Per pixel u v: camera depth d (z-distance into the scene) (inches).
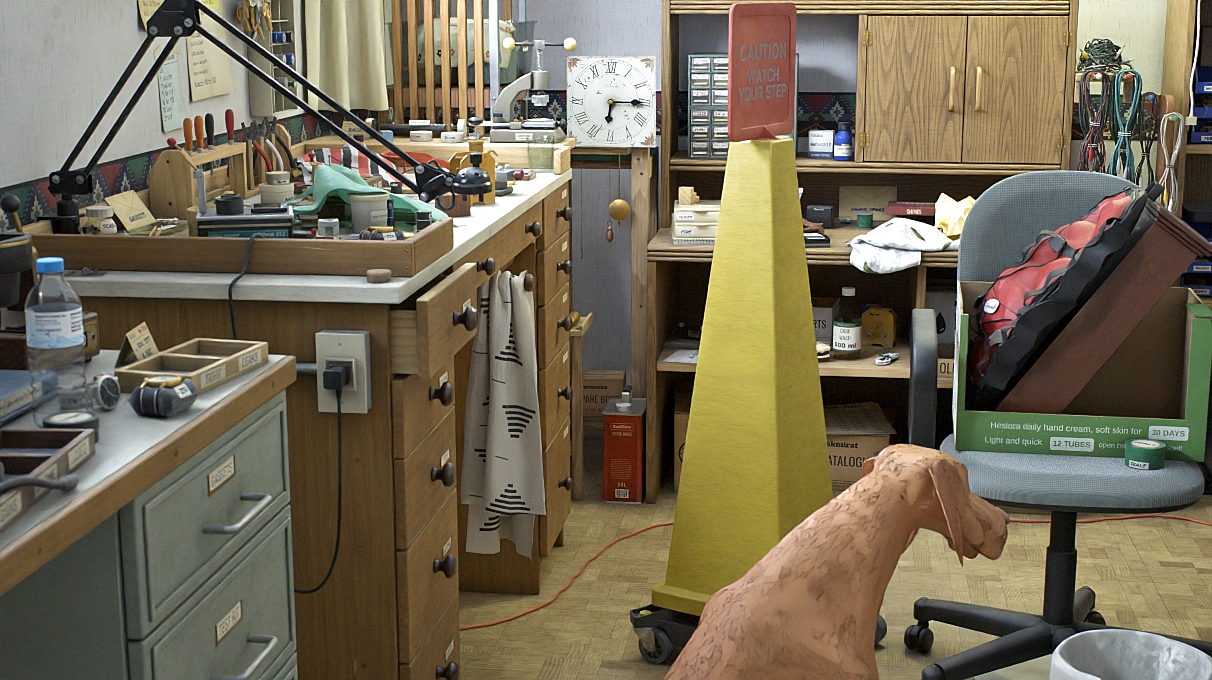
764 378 127.37
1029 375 123.10
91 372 79.97
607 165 176.45
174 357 78.90
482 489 131.47
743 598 92.09
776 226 126.40
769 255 126.34
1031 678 130.47
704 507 131.14
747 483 128.88
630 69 171.17
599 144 173.17
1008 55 173.00
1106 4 181.91
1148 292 120.41
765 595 91.92
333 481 98.18
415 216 119.73
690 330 179.77
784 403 127.93
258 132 136.22
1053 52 172.35
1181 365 129.91
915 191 187.33
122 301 97.64
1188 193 183.25
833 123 188.40
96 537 65.45
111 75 116.89
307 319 96.36
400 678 100.59
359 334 94.73
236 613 76.69
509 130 155.63
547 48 190.96
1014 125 174.35
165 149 126.61
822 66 187.28
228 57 138.34
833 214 181.24
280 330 96.71
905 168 177.09
